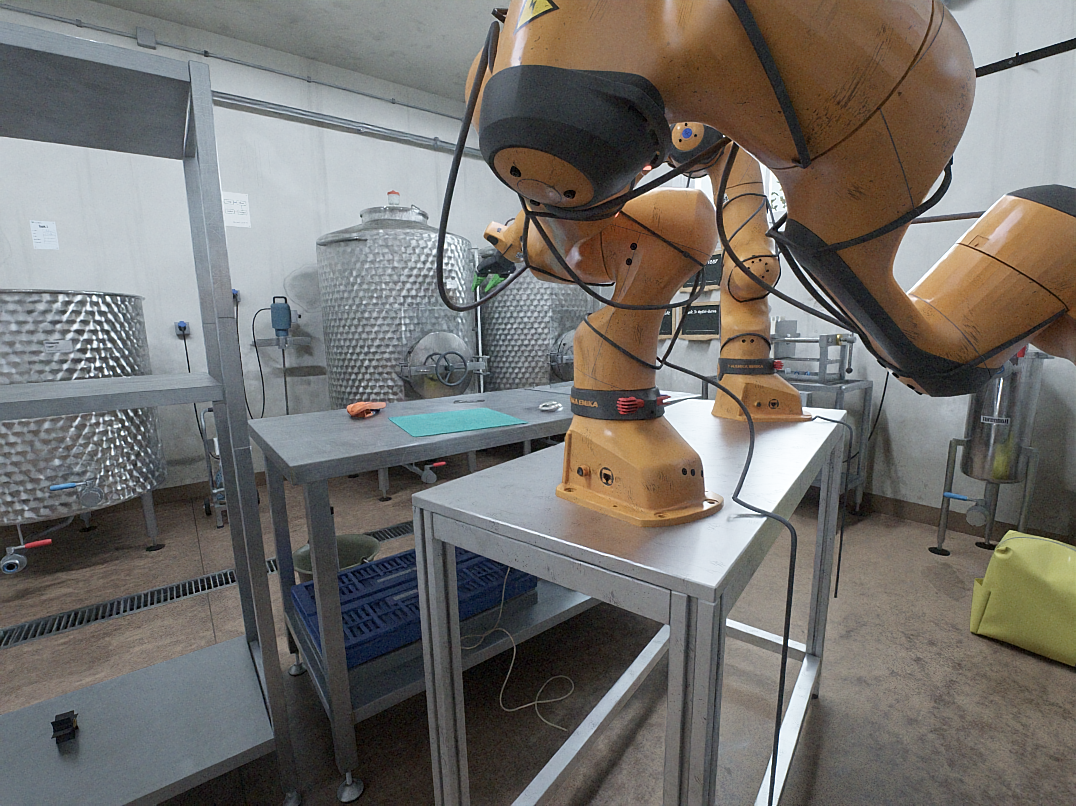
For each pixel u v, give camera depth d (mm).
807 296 2772
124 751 957
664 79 260
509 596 1381
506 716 1294
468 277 3115
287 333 3145
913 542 2240
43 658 1541
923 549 2167
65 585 2012
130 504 2908
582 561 495
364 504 2939
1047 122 1920
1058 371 1991
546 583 1559
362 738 1229
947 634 1567
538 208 472
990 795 1015
